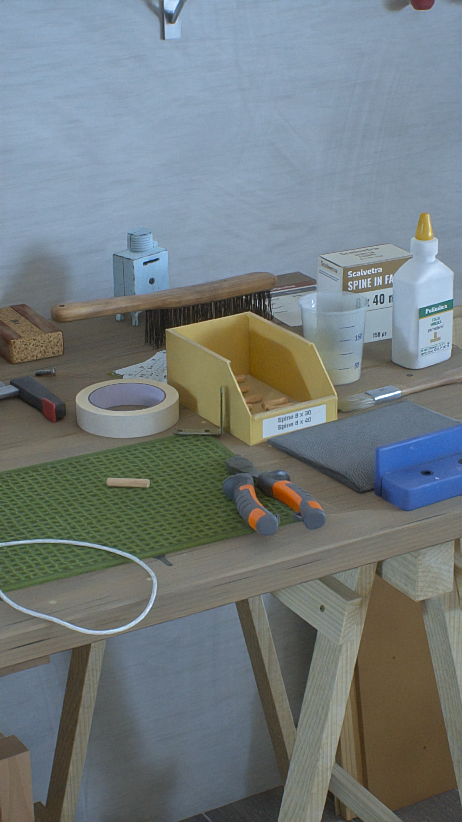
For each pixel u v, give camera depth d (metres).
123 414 1.770
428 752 2.556
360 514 1.600
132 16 2.096
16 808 1.957
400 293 1.921
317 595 1.697
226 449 1.736
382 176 2.350
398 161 2.355
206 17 2.146
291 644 2.534
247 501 1.561
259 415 1.742
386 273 2.007
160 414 1.781
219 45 2.167
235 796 2.572
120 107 2.124
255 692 2.527
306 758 1.736
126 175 2.158
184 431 1.774
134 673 2.407
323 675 1.714
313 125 2.272
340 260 2.006
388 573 1.682
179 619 2.419
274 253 2.305
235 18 2.166
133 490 1.650
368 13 2.261
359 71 2.280
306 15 2.217
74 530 1.572
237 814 2.545
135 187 2.169
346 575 1.685
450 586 1.665
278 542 1.549
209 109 2.191
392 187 2.364
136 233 2.074
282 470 1.631
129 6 2.090
